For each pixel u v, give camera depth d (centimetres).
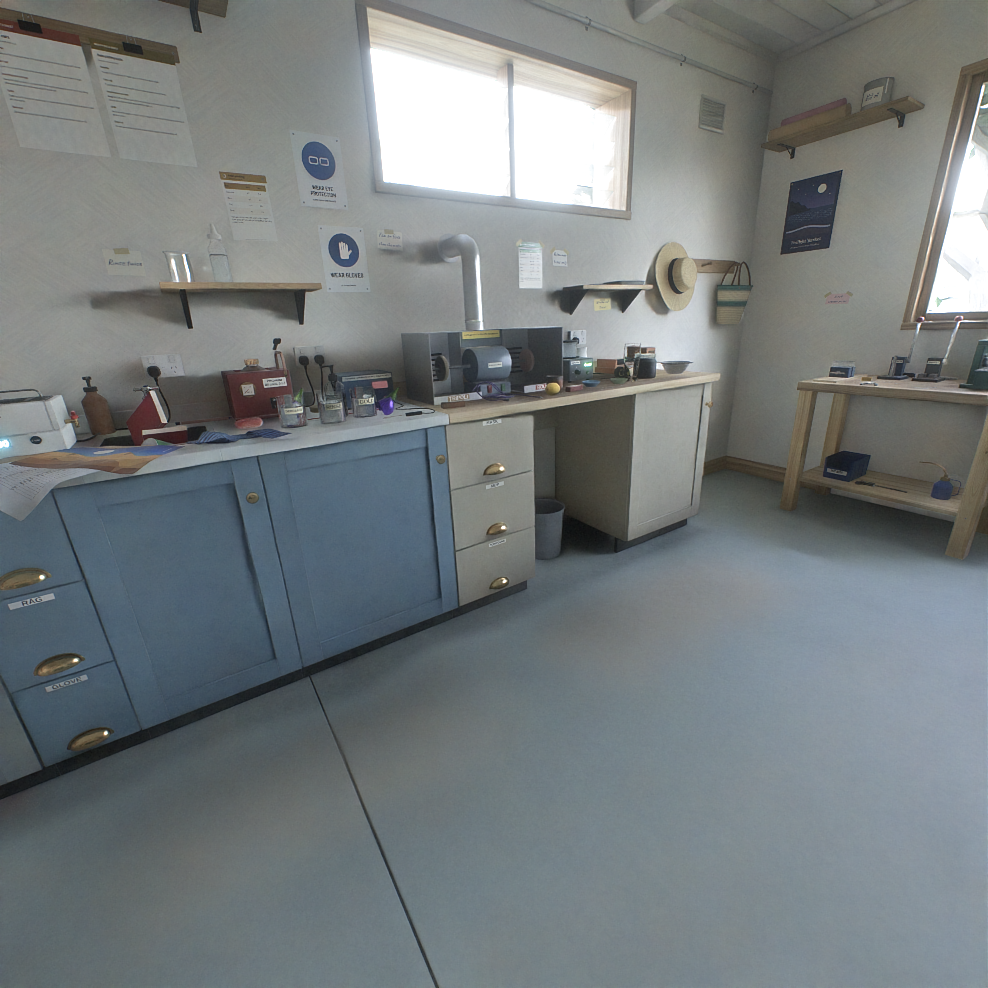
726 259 319.8
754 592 212.9
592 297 265.1
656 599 210.9
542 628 194.4
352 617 169.9
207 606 142.1
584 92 244.0
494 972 91.9
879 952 92.4
